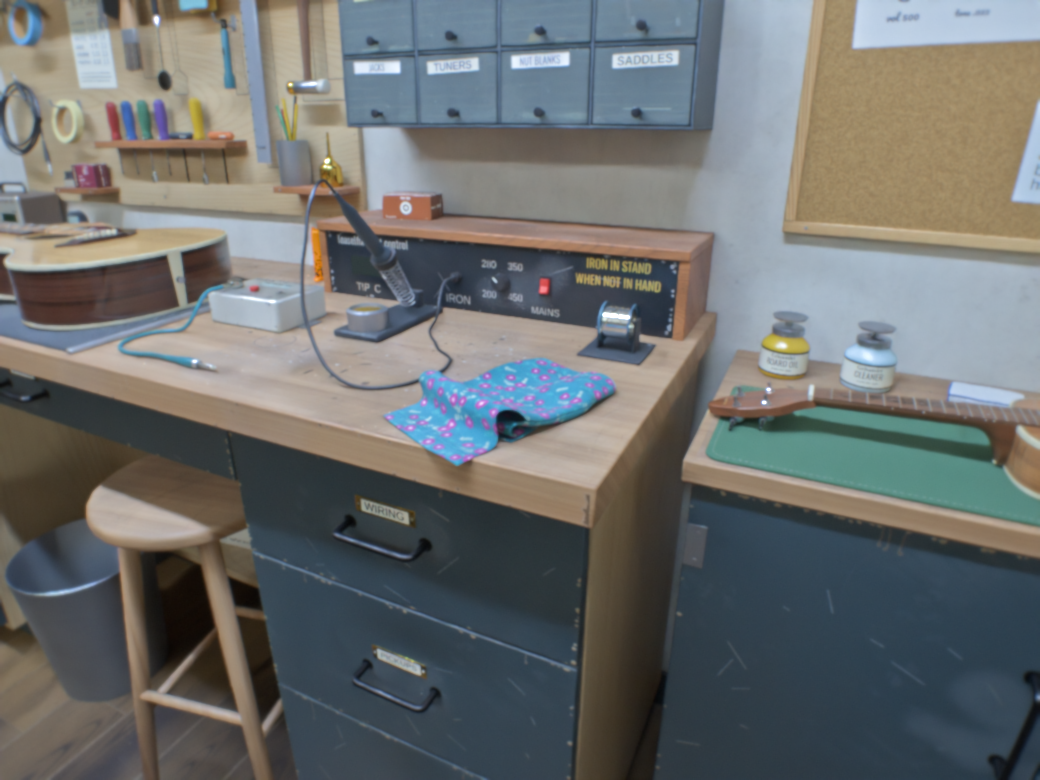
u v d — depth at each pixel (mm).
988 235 895
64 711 1410
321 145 1331
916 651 715
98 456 1670
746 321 1096
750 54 958
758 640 800
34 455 1520
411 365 864
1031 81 816
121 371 841
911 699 737
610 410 732
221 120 1424
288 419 723
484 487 632
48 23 1563
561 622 703
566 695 739
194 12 1331
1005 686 684
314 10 1231
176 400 804
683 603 830
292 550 871
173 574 1863
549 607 703
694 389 1144
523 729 792
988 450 760
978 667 690
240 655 1074
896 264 969
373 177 1321
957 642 691
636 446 698
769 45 943
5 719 1384
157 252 1036
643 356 888
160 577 1849
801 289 1041
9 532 1492
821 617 753
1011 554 637
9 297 1118
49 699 1439
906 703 742
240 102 1384
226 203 1502
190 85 1429
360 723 947
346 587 848
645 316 974
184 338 970
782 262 1040
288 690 1005
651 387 795
